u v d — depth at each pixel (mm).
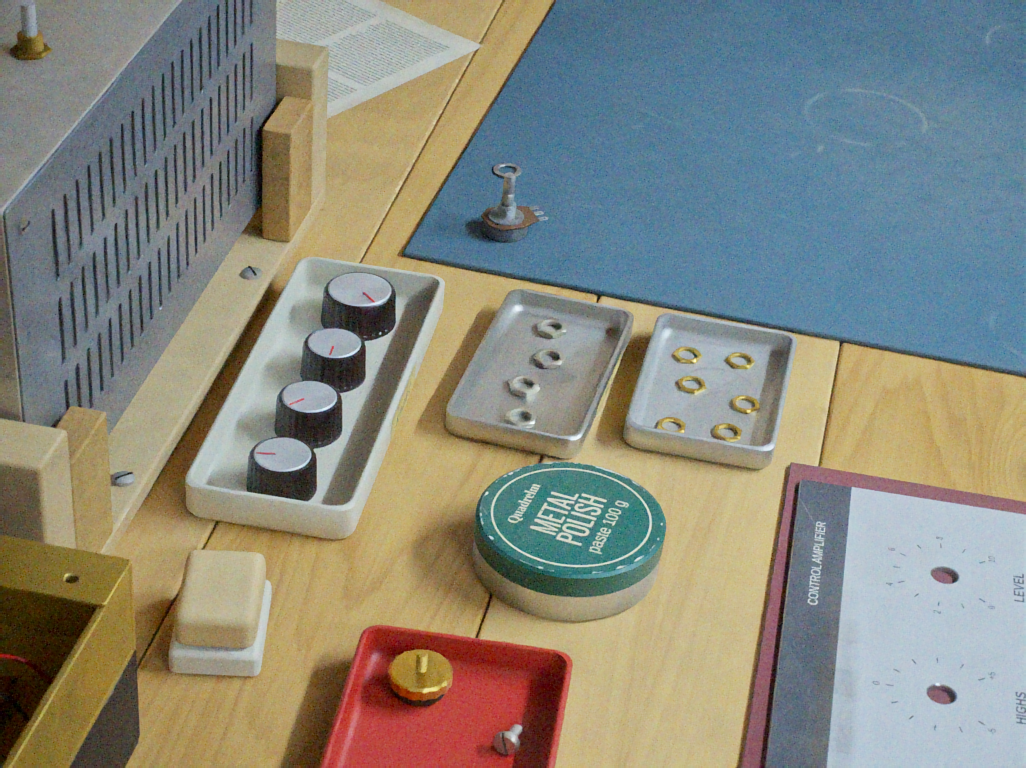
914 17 1372
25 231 761
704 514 943
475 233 1118
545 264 1097
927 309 1087
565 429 981
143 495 919
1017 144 1240
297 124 1046
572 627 876
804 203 1167
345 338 993
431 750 808
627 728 830
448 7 1346
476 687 838
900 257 1128
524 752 810
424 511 931
